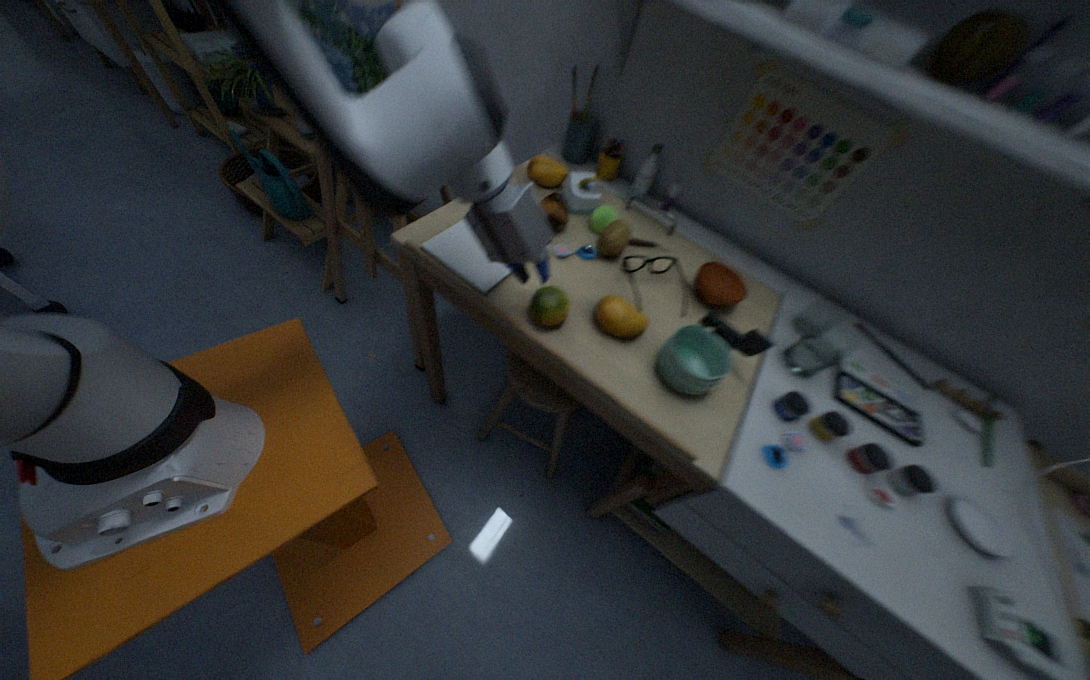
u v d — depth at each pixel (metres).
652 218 0.919
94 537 0.371
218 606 0.902
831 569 0.512
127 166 1.656
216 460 0.396
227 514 0.415
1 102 1.718
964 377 0.821
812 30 0.520
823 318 0.830
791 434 0.607
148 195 1.586
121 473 0.325
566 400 0.926
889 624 0.531
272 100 1.138
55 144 1.641
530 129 1.102
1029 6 0.501
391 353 1.398
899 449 0.654
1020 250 0.648
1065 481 0.766
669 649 1.046
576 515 1.202
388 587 0.983
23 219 1.394
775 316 0.813
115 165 1.644
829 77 0.519
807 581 0.591
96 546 0.371
